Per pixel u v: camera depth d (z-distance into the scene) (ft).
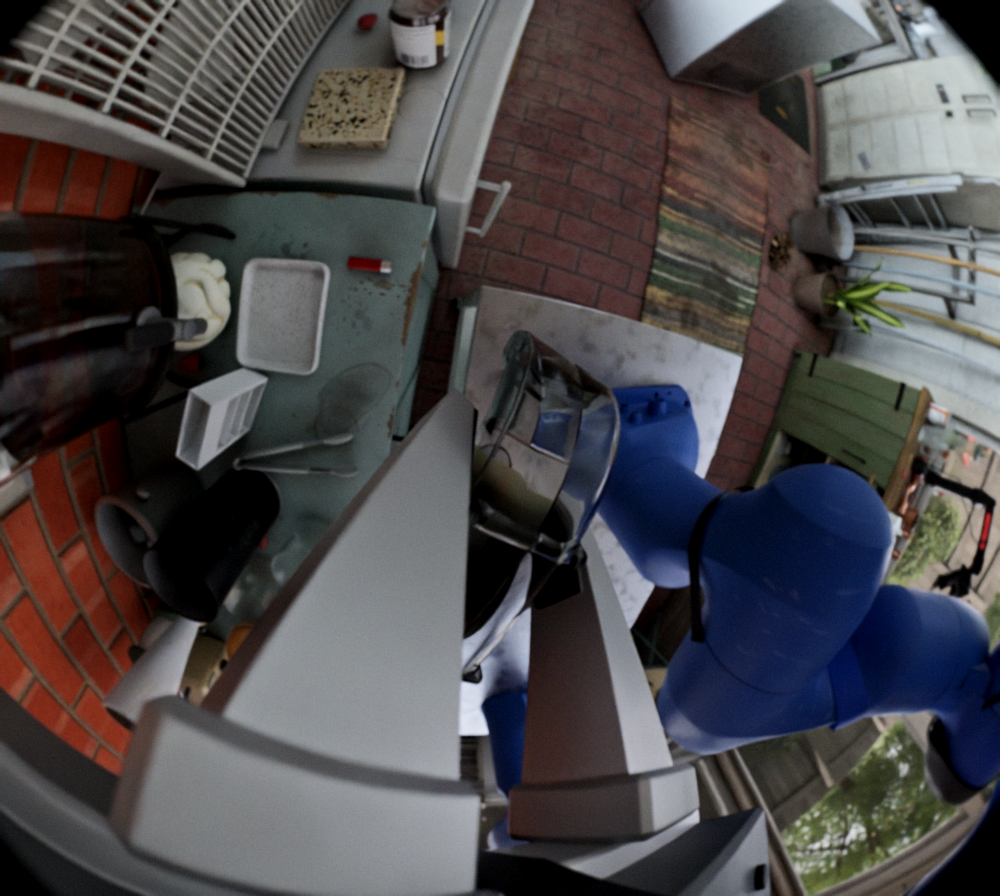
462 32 0.807
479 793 4.039
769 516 0.521
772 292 4.042
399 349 1.287
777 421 4.819
